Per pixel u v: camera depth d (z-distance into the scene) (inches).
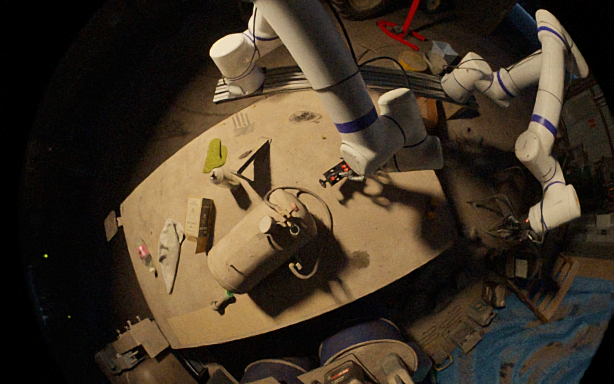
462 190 65.65
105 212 66.12
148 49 71.37
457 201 65.50
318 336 63.96
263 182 31.08
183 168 31.28
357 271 30.53
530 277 37.56
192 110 67.43
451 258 64.74
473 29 70.67
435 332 63.60
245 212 30.92
